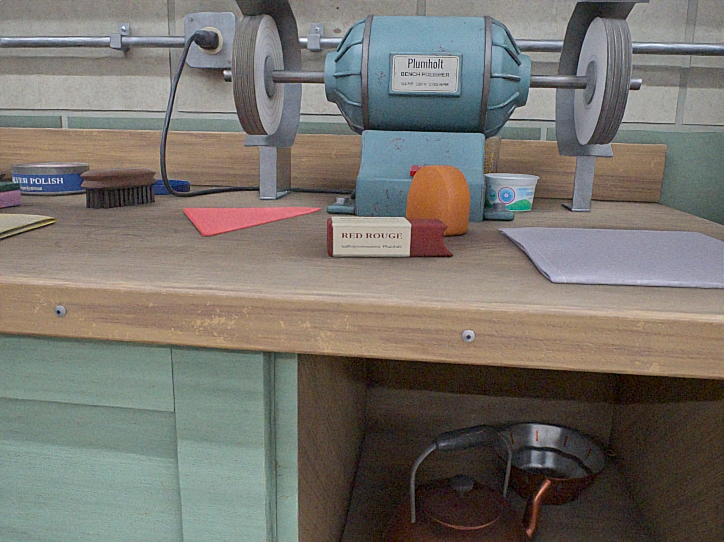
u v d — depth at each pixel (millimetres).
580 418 1035
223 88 996
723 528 633
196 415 456
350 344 384
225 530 478
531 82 743
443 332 376
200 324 393
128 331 400
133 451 479
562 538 811
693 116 927
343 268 456
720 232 672
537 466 973
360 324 381
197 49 942
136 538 499
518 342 372
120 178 740
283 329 387
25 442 489
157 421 471
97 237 552
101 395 462
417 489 724
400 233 492
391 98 707
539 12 917
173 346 445
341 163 980
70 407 477
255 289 396
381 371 1056
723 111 920
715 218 956
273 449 478
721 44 871
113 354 452
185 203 796
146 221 646
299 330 386
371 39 699
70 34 1003
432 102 704
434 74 688
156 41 957
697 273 448
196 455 464
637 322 361
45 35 1008
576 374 1018
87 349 454
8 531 513
